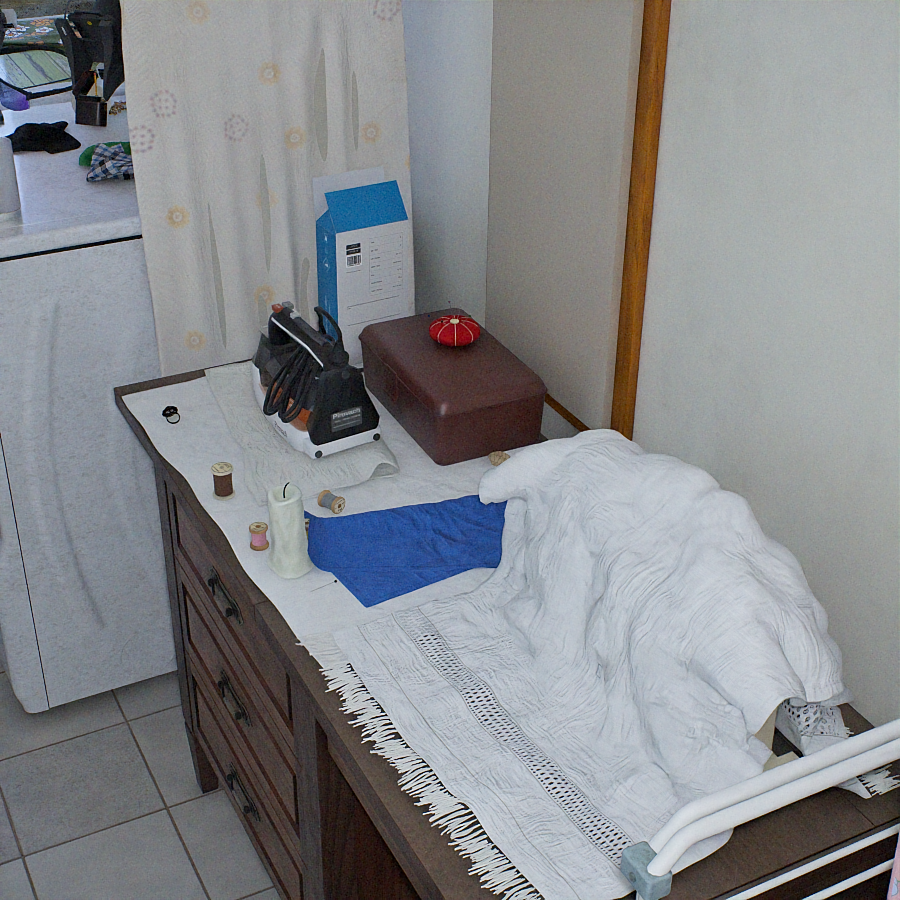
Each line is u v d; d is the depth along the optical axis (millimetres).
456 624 1683
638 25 1775
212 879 2319
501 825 1404
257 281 2346
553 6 1926
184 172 2202
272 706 1856
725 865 1375
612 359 2020
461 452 2014
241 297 2335
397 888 1910
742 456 1831
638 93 1822
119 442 2443
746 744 1357
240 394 2190
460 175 2377
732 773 1373
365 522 1871
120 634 2640
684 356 1898
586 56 1881
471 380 2017
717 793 1104
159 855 2362
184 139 2180
